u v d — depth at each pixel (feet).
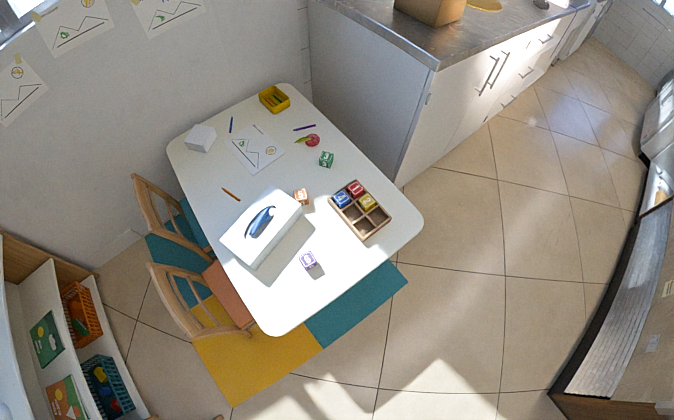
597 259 4.159
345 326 3.750
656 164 4.990
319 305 2.389
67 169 2.534
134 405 2.756
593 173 5.215
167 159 3.633
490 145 5.464
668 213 3.175
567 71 7.393
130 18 1.984
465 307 3.874
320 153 3.202
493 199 4.817
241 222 2.523
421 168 4.440
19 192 2.140
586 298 3.796
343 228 2.759
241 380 3.308
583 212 4.688
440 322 3.775
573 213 4.677
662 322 1.909
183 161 3.133
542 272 4.099
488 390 3.206
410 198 4.805
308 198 2.916
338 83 3.710
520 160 5.298
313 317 3.808
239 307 2.964
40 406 1.718
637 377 1.699
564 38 5.387
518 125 5.821
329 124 3.424
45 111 1.922
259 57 3.410
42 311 2.441
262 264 2.563
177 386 3.180
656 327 1.959
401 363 3.492
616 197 4.888
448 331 3.702
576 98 6.641
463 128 4.352
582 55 8.279
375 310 3.882
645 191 4.581
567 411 2.554
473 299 3.931
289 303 2.391
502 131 5.689
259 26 3.039
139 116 2.853
